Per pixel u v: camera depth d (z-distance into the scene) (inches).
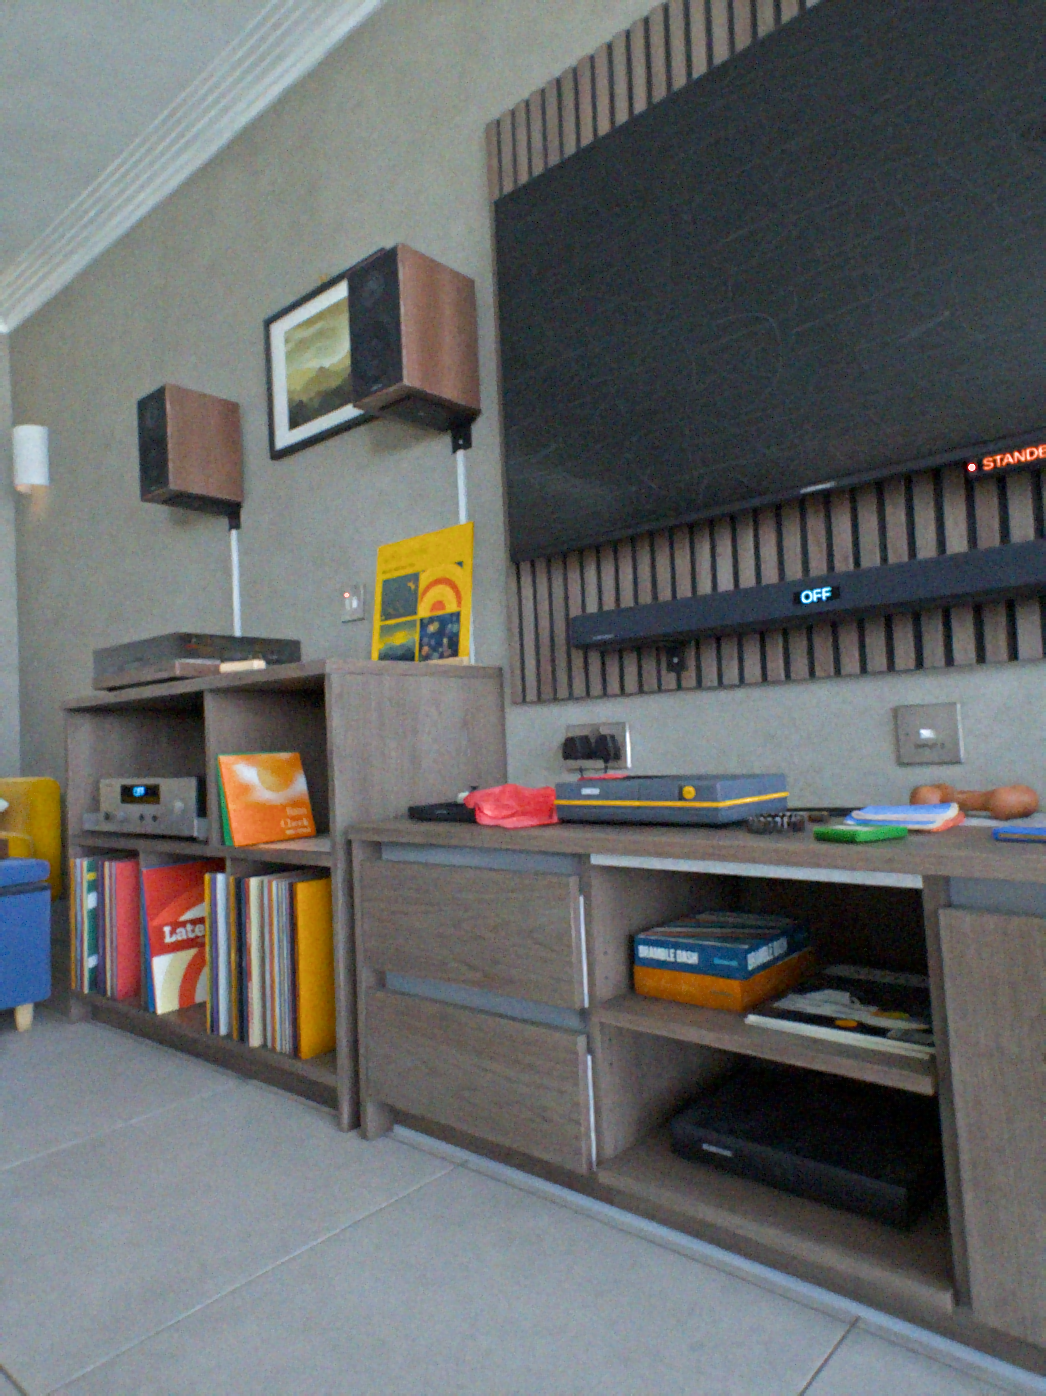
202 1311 42.00
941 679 51.79
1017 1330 33.72
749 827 44.33
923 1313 37.93
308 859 62.95
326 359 89.91
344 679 62.19
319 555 91.28
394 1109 59.95
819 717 56.50
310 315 91.65
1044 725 48.41
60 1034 85.31
